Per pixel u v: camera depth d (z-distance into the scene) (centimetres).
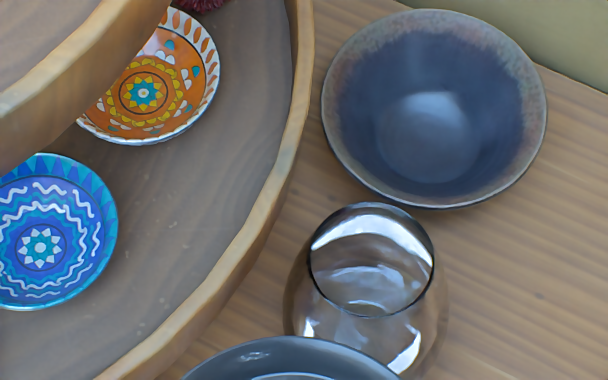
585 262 75.5
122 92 64.5
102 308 60.8
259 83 65.7
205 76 63.5
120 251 62.0
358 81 76.2
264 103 65.2
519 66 75.1
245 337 73.8
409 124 78.1
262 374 48.2
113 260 61.8
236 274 59.6
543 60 81.7
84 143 64.4
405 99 78.3
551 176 77.8
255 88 65.5
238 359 47.6
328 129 73.2
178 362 73.2
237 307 74.6
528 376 72.7
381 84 77.3
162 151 64.1
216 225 62.5
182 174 63.6
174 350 58.9
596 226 76.4
